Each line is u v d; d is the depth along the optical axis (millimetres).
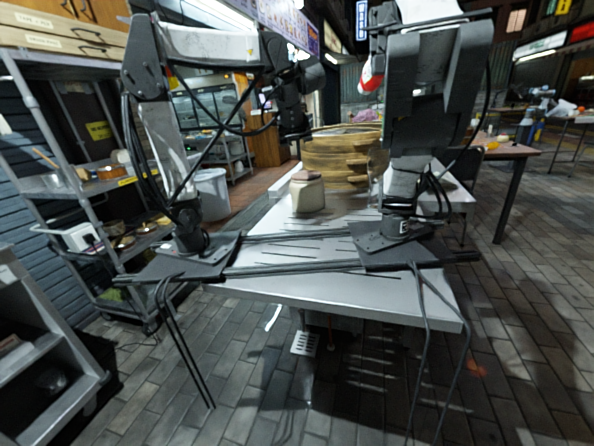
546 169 3487
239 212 3051
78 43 991
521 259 1751
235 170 4614
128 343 1391
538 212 2357
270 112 4762
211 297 1681
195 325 1470
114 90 1503
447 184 885
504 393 997
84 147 1401
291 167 5016
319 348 1258
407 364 1144
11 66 811
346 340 1285
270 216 813
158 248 607
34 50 875
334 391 1065
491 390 1011
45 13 889
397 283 469
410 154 323
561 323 1261
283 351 1261
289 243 642
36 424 892
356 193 938
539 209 2411
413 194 477
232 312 1541
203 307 1600
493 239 1956
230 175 4195
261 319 1465
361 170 956
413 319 402
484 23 211
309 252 594
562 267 1637
